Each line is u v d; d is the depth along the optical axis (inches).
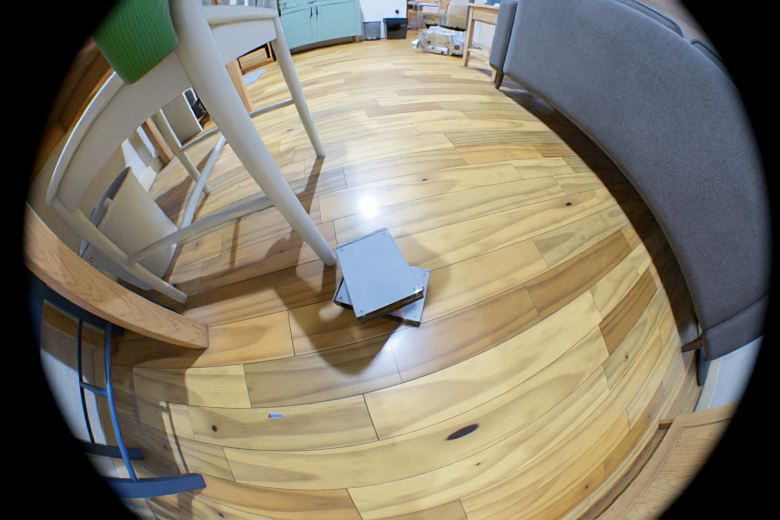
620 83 12.12
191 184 23.14
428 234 18.42
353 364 13.27
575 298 15.29
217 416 9.84
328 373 12.86
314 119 29.13
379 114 29.17
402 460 9.81
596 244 18.19
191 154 28.17
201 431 8.61
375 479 8.94
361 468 9.38
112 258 6.02
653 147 11.70
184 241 17.95
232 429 9.57
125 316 5.18
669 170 10.33
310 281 16.20
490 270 16.78
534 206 20.42
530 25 19.40
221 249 17.49
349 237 18.21
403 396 12.23
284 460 9.04
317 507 7.03
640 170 15.02
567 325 14.15
